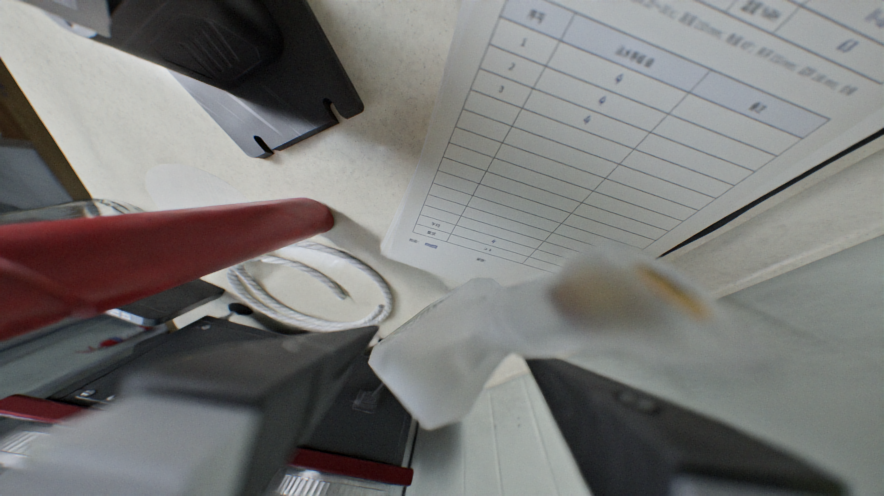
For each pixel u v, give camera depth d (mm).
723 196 113
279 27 114
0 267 58
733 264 153
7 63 147
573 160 110
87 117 165
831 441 98
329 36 120
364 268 231
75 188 1243
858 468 90
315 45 117
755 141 96
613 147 104
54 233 68
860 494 87
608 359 202
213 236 104
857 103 85
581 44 83
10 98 945
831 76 81
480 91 96
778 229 143
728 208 119
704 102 90
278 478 206
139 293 83
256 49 112
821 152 98
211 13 89
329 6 112
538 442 214
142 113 159
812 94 85
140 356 229
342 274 255
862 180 124
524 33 83
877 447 90
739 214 152
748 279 143
